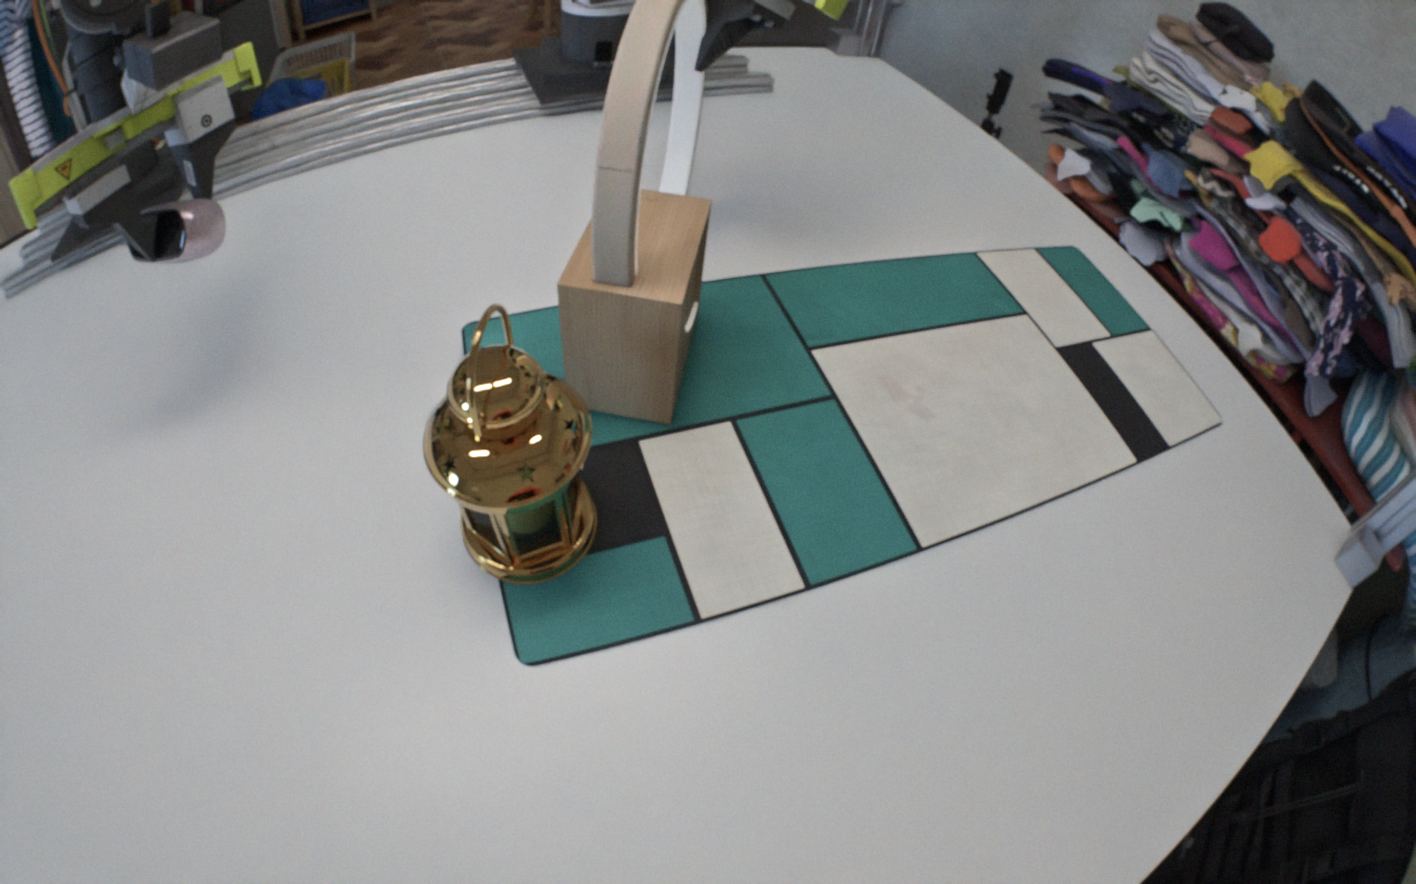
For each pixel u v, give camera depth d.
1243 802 0.536
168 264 0.449
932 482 0.381
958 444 0.402
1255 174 0.544
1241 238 0.614
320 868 0.211
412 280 0.452
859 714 0.293
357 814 0.232
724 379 0.415
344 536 0.320
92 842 0.175
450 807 0.244
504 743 0.267
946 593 0.338
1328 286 0.517
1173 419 0.445
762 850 0.248
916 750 0.282
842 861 0.246
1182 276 0.697
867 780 0.272
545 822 0.247
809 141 0.646
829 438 0.394
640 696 0.290
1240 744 0.278
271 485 0.332
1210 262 0.645
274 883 0.200
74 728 0.210
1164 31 0.741
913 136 0.695
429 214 0.506
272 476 0.335
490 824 0.242
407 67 2.652
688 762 0.272
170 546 0.294
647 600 0.318
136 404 0.352
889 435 0.401
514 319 0.431
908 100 0.773
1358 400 0.553
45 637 0.234
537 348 0.416
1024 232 0.590
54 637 0.237
